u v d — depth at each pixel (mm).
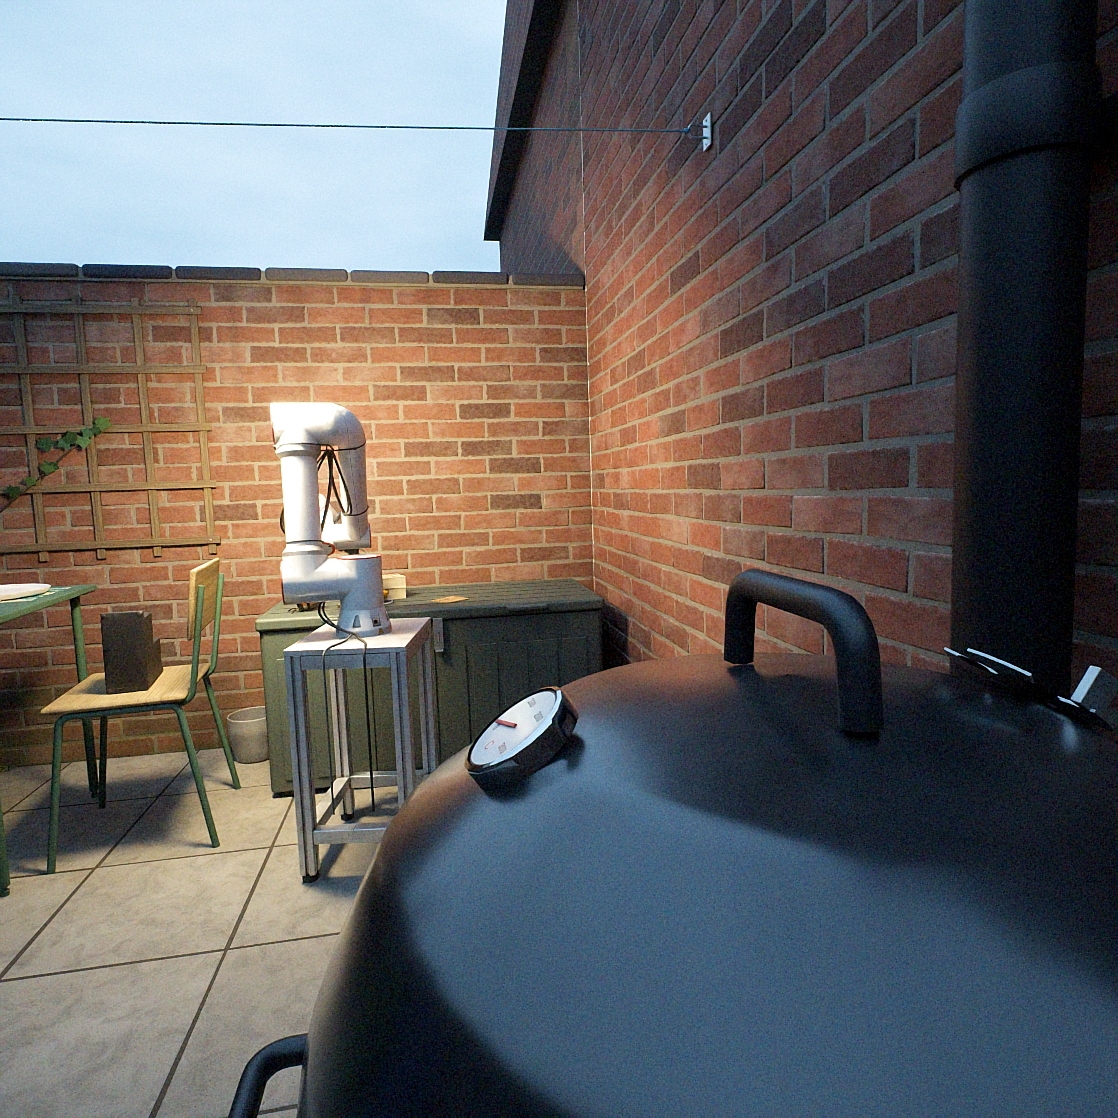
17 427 2564
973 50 690
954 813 241
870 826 235
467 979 233
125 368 2611
